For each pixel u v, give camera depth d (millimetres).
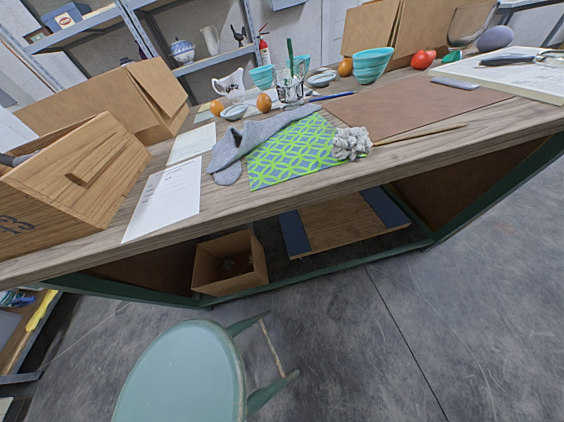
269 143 337
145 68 436
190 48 1398
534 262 736
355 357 678
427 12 386
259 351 761
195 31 1478
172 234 245
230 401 278
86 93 377
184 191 293
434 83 360
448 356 616
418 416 538
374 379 624
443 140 236
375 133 279
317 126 341
